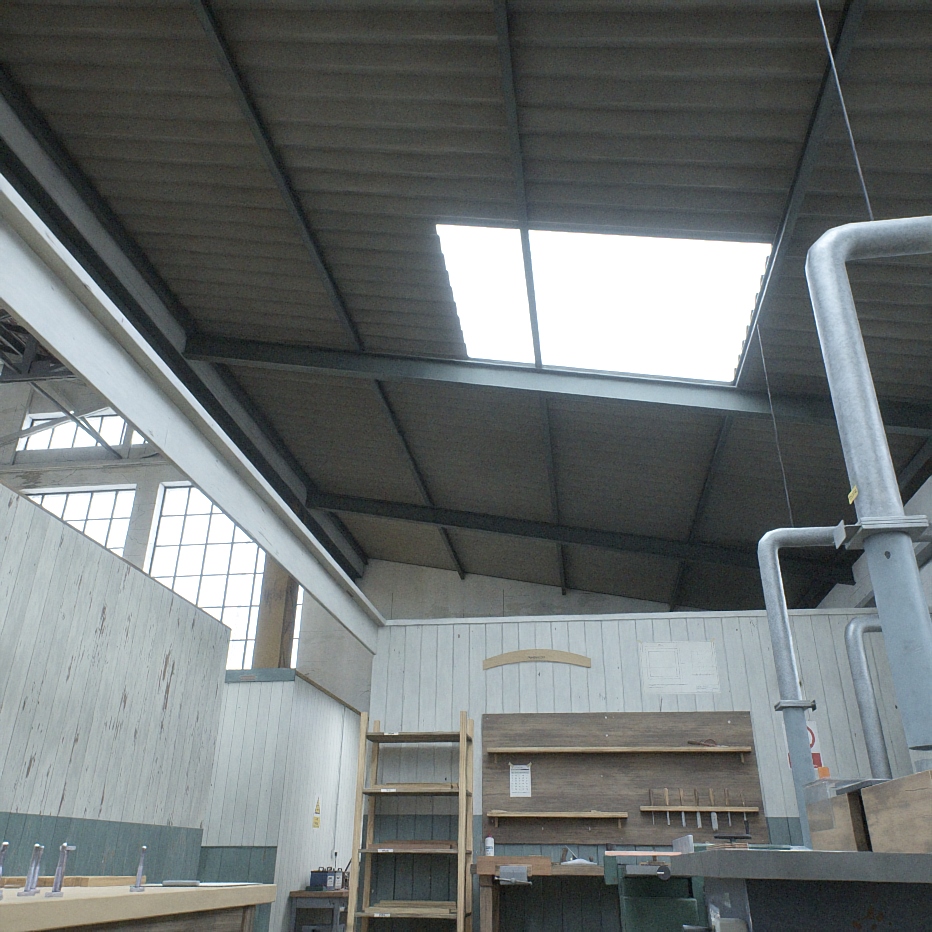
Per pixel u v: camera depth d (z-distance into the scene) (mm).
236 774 7956
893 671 1792
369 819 6410
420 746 6665
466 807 6420
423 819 6426
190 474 3802
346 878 8921
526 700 6707
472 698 6773
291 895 7844
